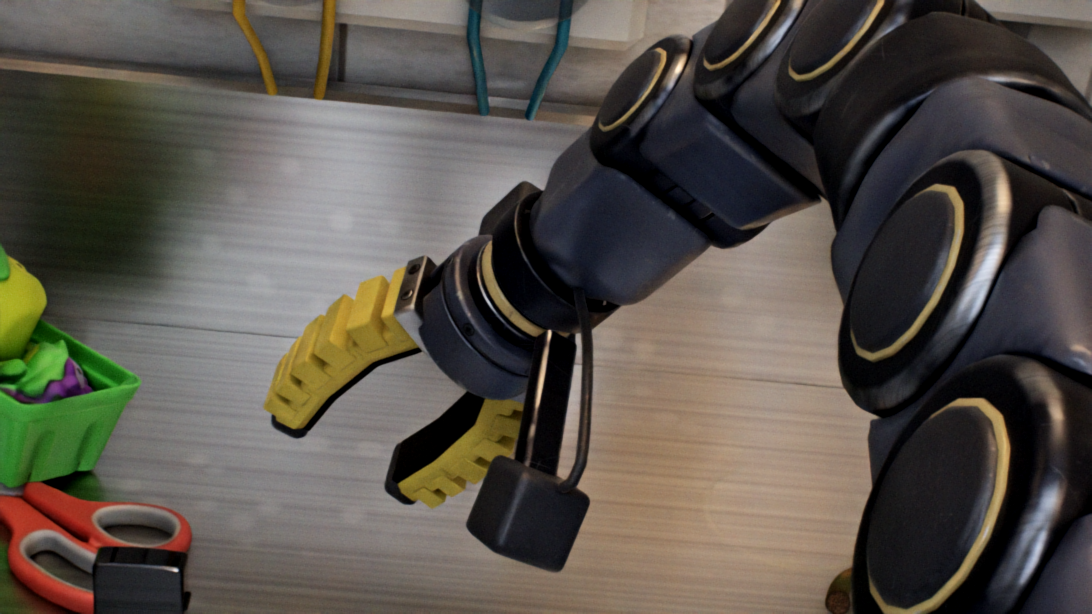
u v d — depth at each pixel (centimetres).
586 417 46.8
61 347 80.0
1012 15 80.8
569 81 90.2
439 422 59.8
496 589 77.8
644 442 89.6
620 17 79.3
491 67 89.8
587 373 47.9
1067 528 21.8
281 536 79.6
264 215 91.5
